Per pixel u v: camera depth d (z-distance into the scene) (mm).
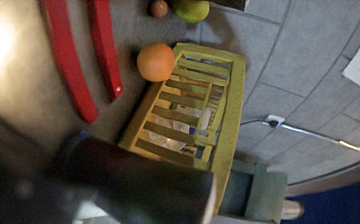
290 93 428
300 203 721
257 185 784
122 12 142
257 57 388
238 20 323
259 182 793
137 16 170
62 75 93
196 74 264
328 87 317
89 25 108
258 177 814
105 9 103
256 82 466
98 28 107
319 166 745
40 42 70
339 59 231
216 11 328
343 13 142
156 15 185
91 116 129
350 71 223
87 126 143
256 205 707
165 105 354
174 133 206
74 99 109
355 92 249
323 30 212
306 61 308
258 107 562
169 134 206
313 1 178
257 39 342
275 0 233
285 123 563
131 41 179
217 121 533
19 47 55
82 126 136
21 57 59
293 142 651
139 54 186
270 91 467
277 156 860
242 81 239
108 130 183
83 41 109
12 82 57
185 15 226
